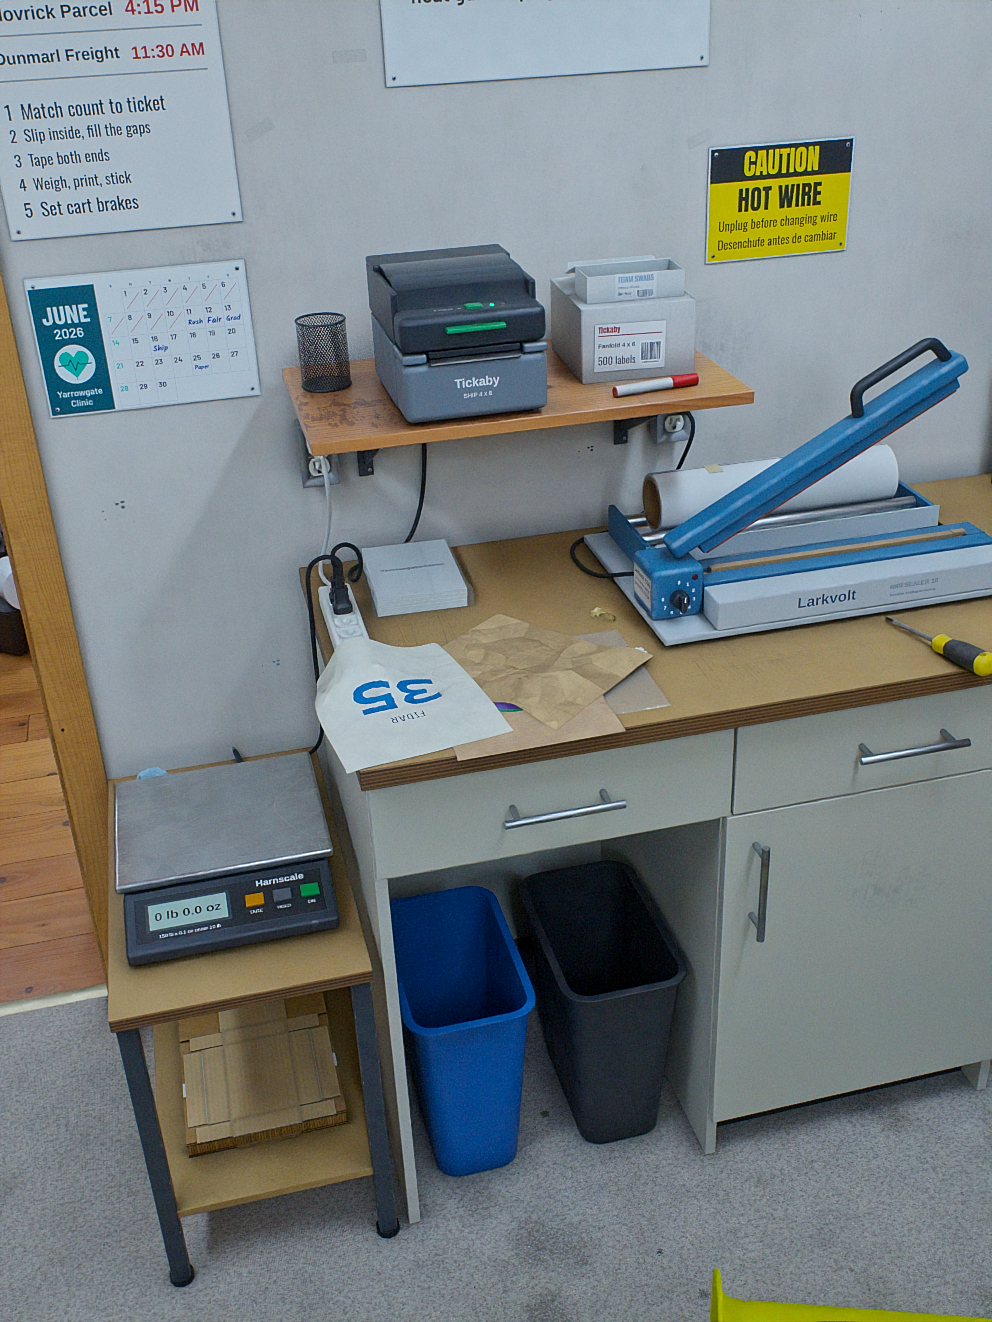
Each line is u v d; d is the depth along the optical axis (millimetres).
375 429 1865
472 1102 2203
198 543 2260
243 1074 2262
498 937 2320
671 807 1934
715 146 2172
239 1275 2145
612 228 2191
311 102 1997
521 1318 2061
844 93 2184
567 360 2077
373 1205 2252
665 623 2027
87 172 1963
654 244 2220
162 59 1921
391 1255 2167
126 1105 2464
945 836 2091
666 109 2127
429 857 1870
